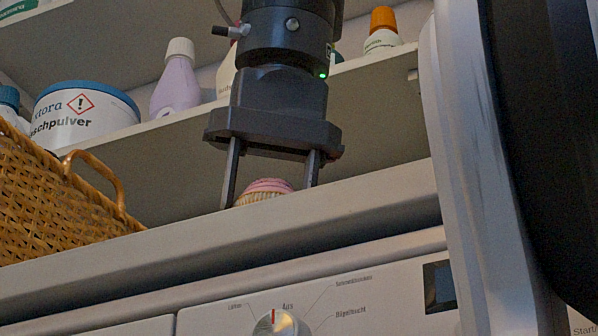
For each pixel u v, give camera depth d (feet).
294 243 2.770
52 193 4.139
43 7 6.100
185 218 5.808
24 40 6.284
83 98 5.750
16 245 3.905
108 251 2.977
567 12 0.826
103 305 2.960
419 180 2.615
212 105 5.015
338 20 3.343
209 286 2.820
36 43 6.305
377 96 4.886
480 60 0.897
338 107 4.959
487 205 0.897
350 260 2.657
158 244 2.903
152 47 6.320
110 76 6.553
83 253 3.018
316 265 2.696
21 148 4.038
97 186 5.554
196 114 5.033
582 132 0.817
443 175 0.953
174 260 2.858
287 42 3.058
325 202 2.714
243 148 3.056
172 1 5.987
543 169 0.860
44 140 5.628
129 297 2.935
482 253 0.906
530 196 0.889
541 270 0.987
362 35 5.984
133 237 2.961
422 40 1.007
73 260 3.022
